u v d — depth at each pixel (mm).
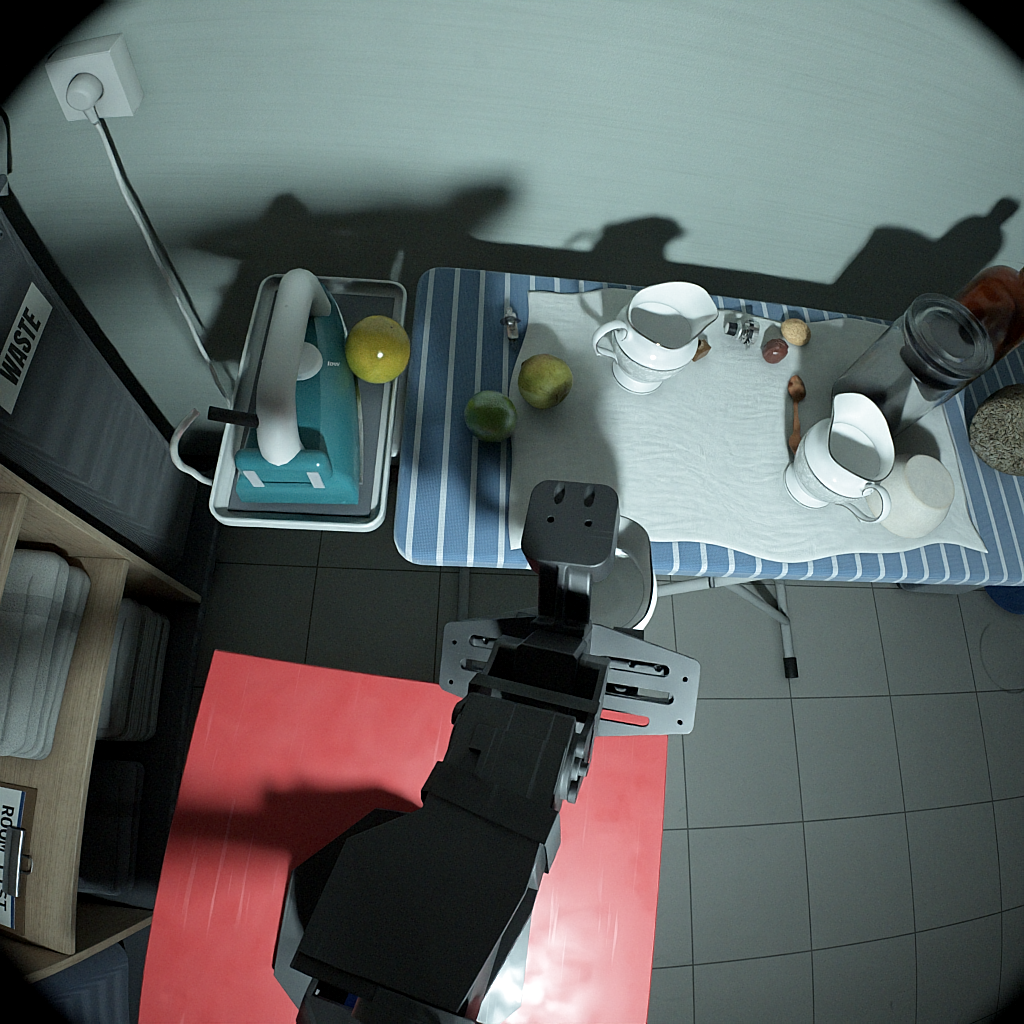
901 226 746
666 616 1498
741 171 685
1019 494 690
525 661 269
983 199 688
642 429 645
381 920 177
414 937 173
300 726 510
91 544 832
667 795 1347
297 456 493
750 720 1432
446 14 518
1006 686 1554
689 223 765
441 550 569
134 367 1057
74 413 759
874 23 498
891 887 1327
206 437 1320
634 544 430
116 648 994
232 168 674
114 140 618
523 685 258
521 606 1458
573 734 230
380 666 1366
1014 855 1385
